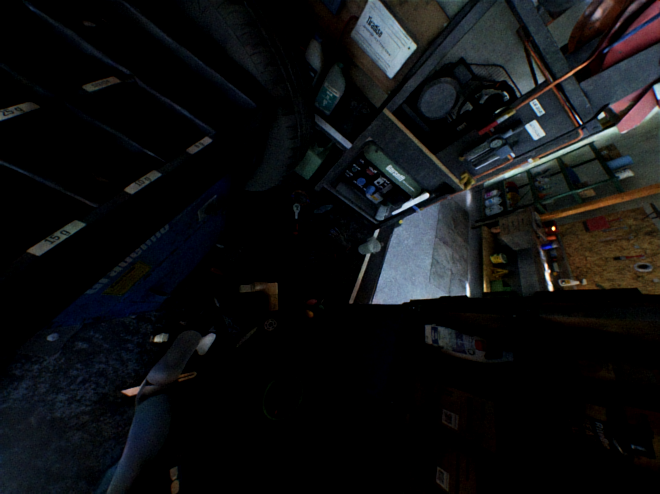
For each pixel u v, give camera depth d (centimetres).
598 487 30.5
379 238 189.6
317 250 132.6
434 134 100.4
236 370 90.2
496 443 52.9
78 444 63.6
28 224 20.5
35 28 25.3
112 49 30.9
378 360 74.3
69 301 25.2
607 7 67.7
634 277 232.9
